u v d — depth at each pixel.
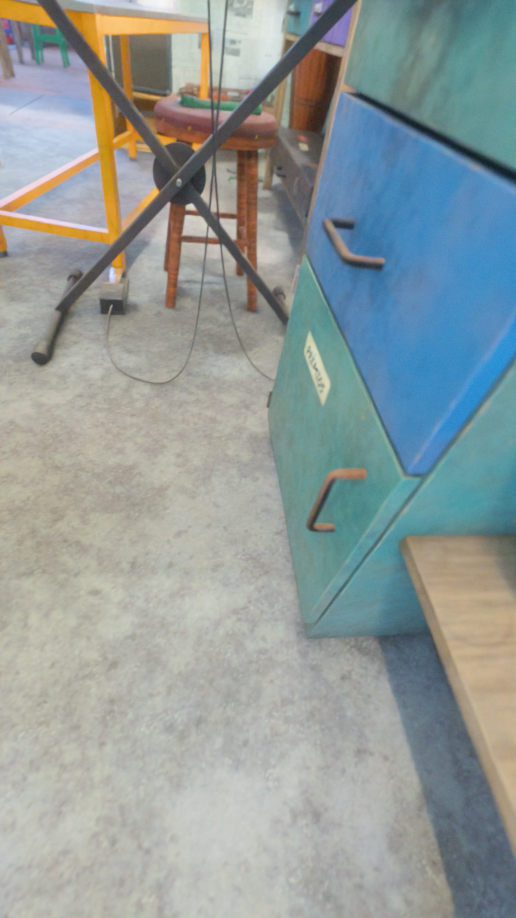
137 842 0.444
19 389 0.907
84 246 1.451
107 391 0.939
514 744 0.274
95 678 0.544
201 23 1.721
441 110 0.274
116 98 0.792
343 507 0.429
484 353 0.229
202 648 0.587
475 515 0.361
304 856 0.453
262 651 0.594
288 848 0.456
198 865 0.438
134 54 2.192
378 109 0.382
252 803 0.478
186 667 0.567
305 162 1.543
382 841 0.469
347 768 0.512
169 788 0.478
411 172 0.310
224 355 1.097
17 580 0.620
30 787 0.463
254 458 0.854
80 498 0.733
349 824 0.476
